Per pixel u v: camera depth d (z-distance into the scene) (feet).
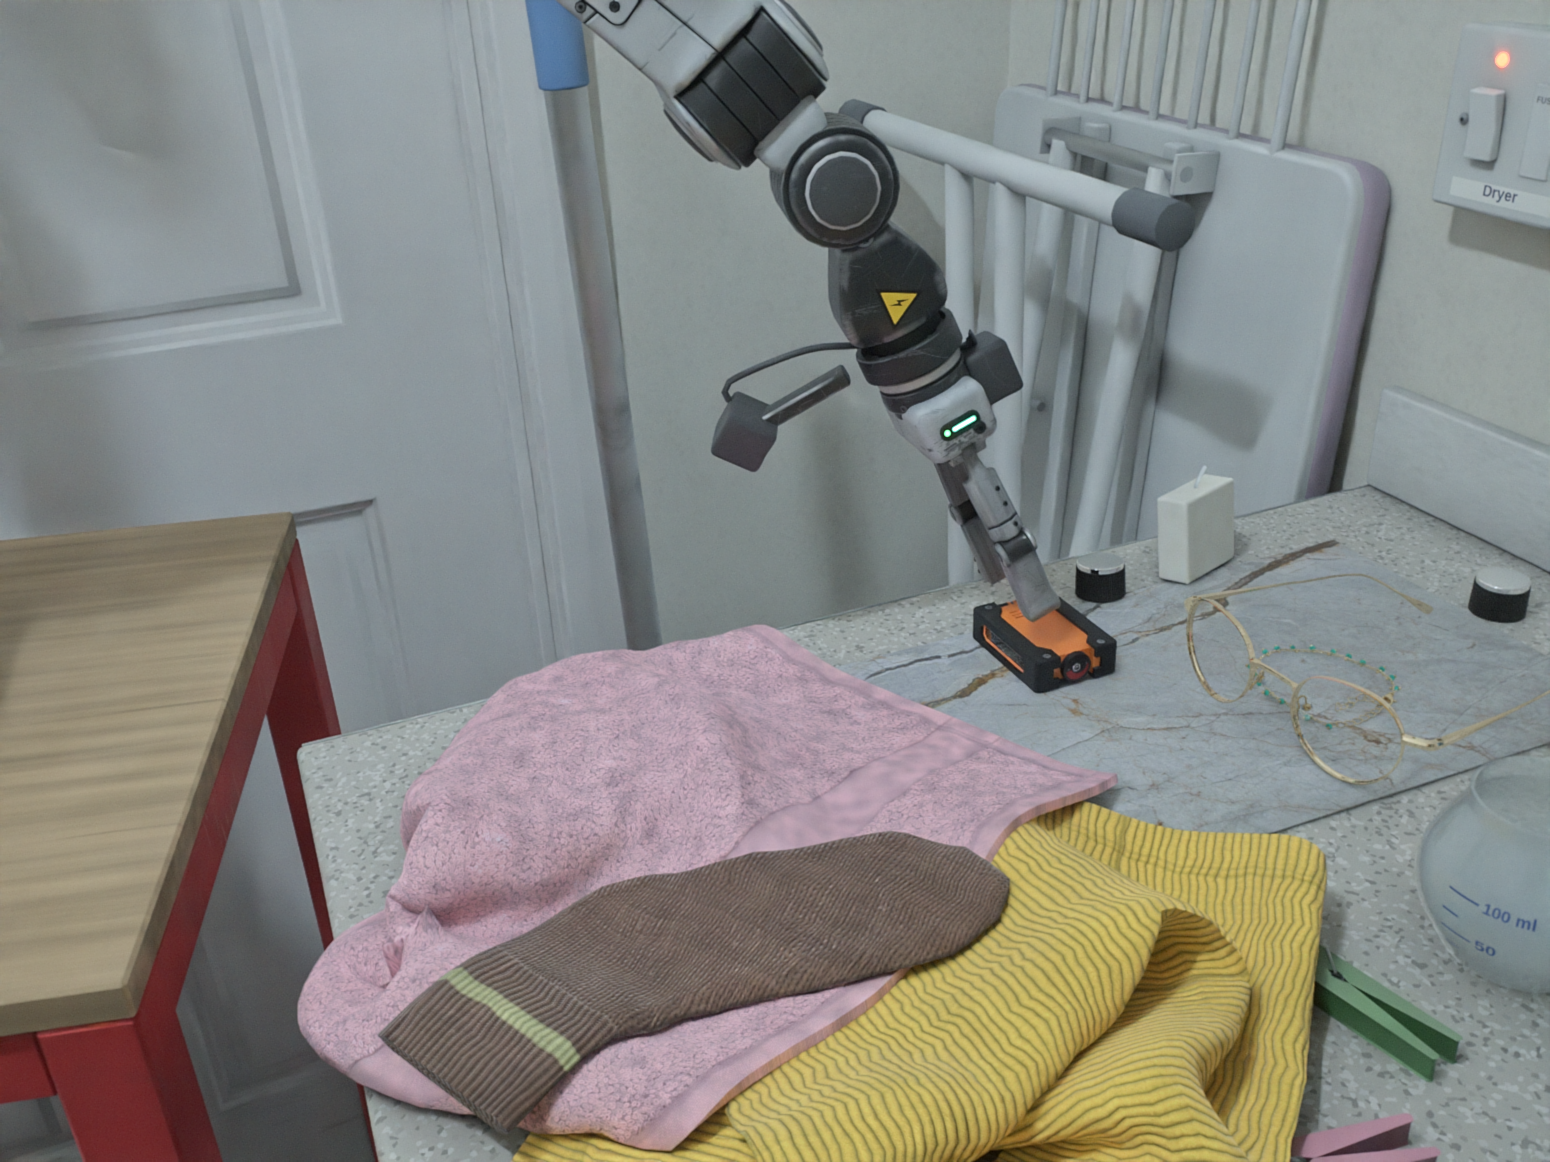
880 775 1.891
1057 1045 1.368
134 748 1.966
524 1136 1.462
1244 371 2.880
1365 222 2.578
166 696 2.084
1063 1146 1.378
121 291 3.301
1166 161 2.874
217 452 3.525
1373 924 1.680
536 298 3.412
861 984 1.541
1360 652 2.205
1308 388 2.722
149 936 1.648
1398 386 2.665
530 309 3.423
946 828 1.749
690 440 3.766
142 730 2.006
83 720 2.037
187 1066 1.733
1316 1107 1.450
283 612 2.514
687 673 2.159
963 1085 1.326
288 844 4.071
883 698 2.124
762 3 1.755
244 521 2.620
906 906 1.591
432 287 3.555
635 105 3.344
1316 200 2.630
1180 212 2.404
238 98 3.226
